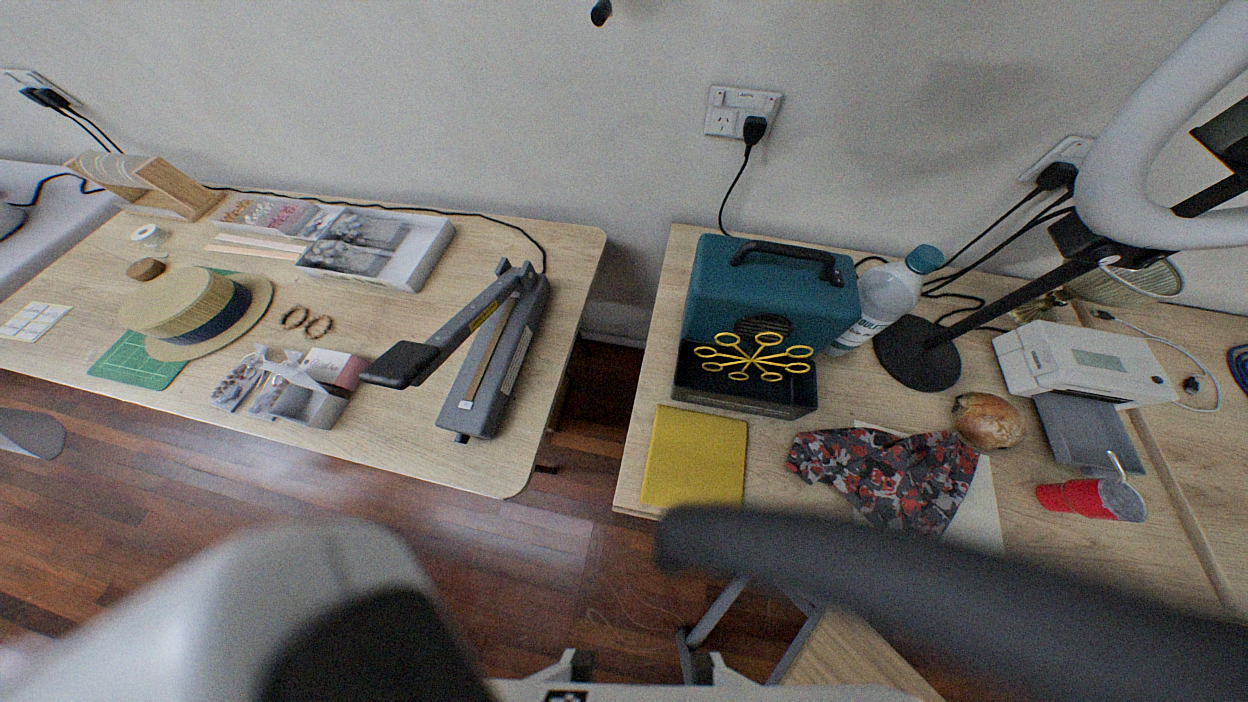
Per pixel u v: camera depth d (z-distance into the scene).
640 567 1.034
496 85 0.516
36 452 0.762
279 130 0.672
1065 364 0.457
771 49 0.409
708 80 0.457
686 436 0.488
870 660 0.491
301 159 0.743
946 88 0.405
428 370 0.367
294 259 0.688
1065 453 0.453
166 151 0.796
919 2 0.341
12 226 0.730
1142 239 0.272
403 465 0.490
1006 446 0.464
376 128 0.629
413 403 0.537
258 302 0.627
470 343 0.591
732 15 0.385
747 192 0.619
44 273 0.676
